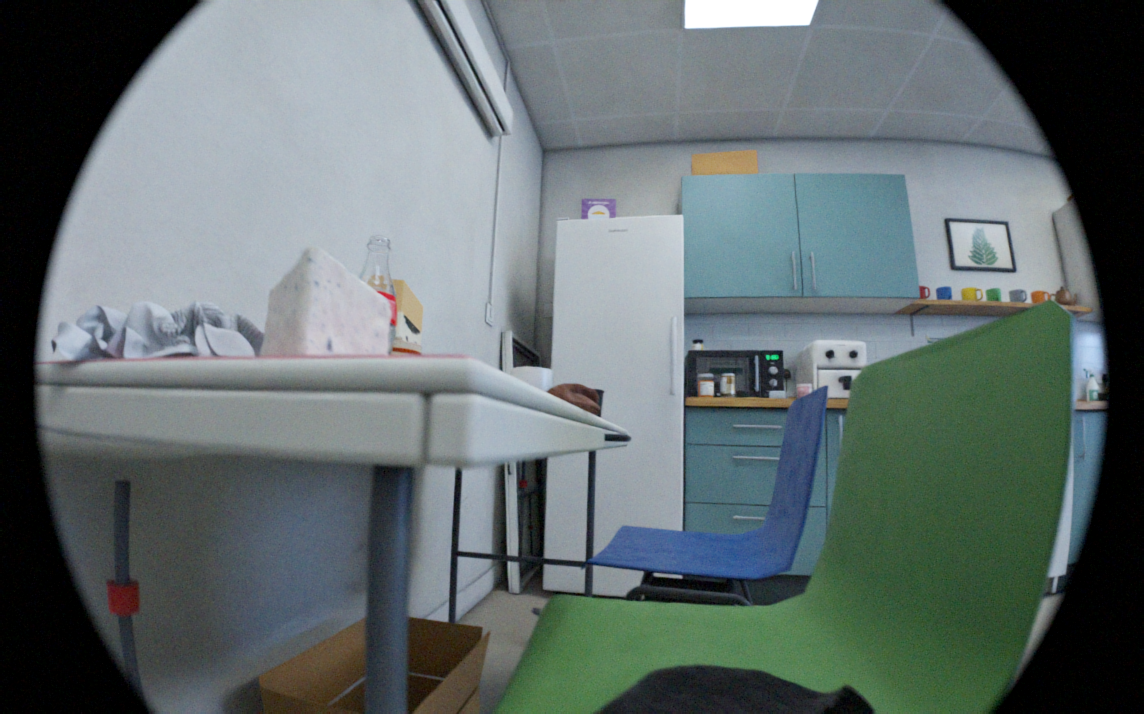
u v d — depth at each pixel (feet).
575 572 6.493
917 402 1.604
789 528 2.965
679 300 6.717
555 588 6.513
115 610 0.902
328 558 3.355
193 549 2.243
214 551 2.377
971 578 1.130
